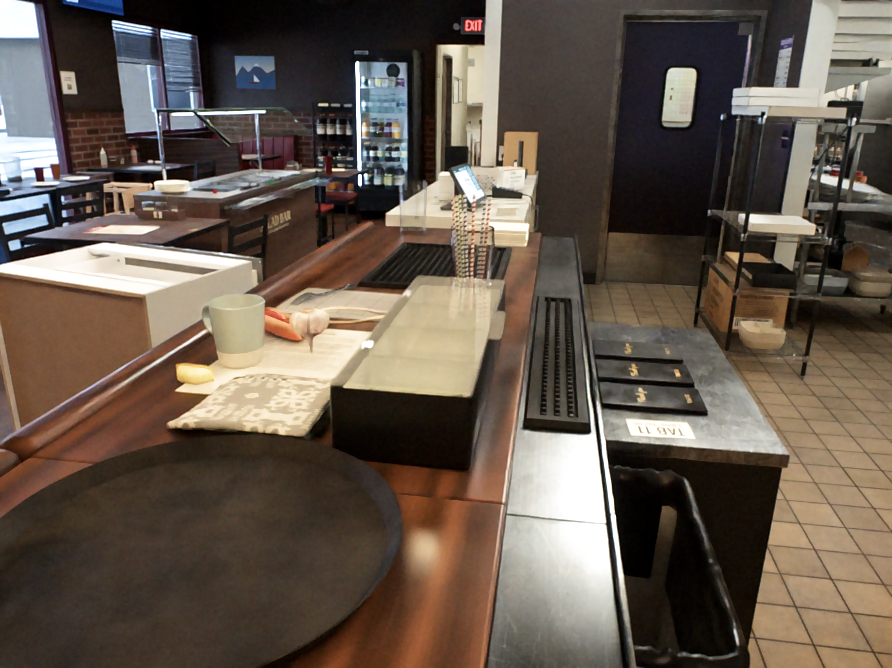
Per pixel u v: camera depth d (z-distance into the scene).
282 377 0.942
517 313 1.297
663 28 5.223
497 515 0.663
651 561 1.395
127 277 2.913
